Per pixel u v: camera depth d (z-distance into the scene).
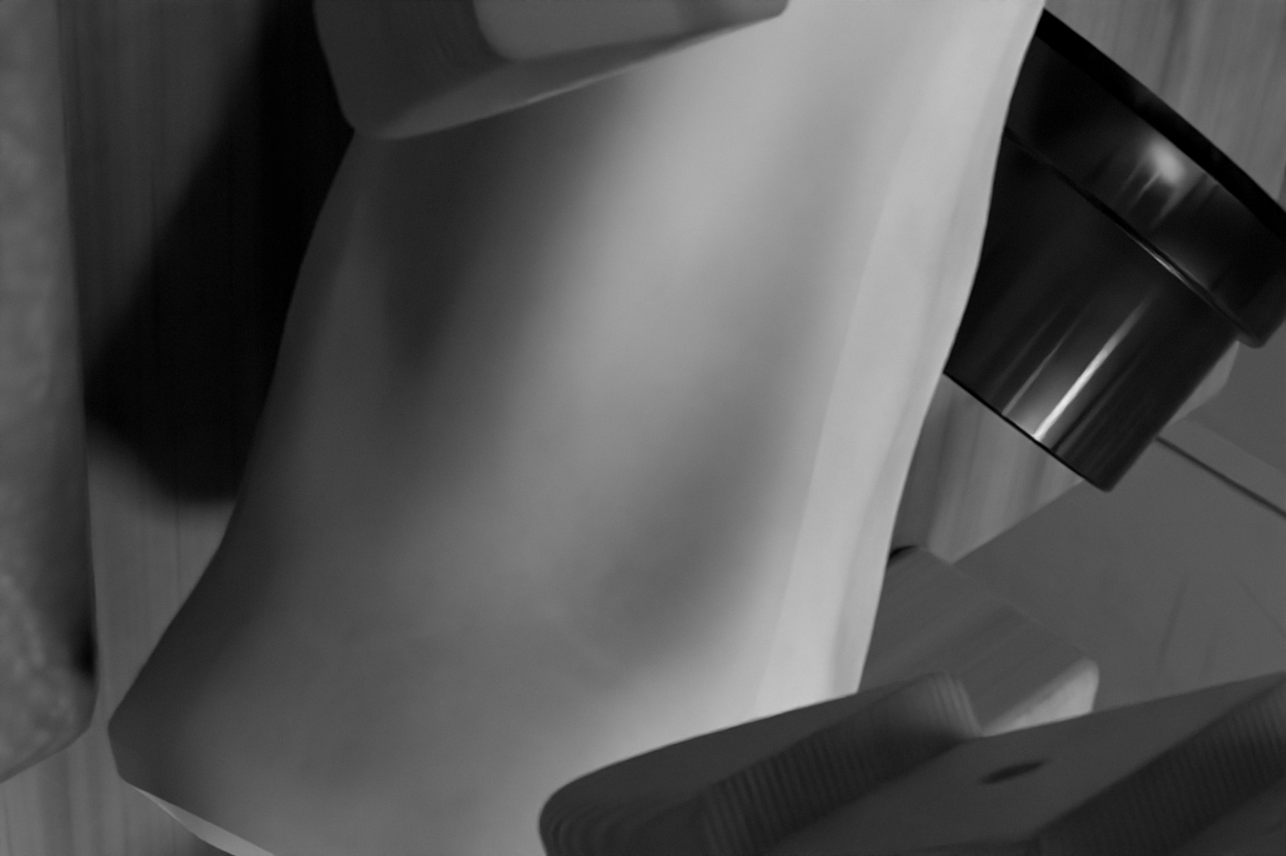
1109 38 0.296
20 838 0.230
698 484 0.180
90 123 0.195
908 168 0.180
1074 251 0.214
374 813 0.175
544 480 0.180
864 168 0.179
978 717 0.297
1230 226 0.215
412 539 0.181
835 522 0.182
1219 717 0.063
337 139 0.215
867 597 0.199
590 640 0.179
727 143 0.177
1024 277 0.214
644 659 0.179
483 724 0.177
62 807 0.232
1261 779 0.063
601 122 0.175
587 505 0.180
